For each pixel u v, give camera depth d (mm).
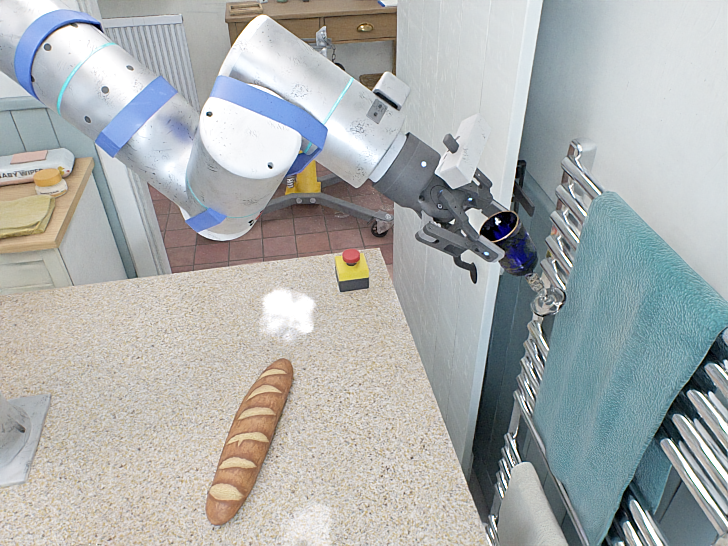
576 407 791
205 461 980
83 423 1047
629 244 631
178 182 662
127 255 1909
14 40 608
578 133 972
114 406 1077
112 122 623
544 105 1083
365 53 3579
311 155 640
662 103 752
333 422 1039
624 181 856
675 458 606
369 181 3257
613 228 658
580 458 799
